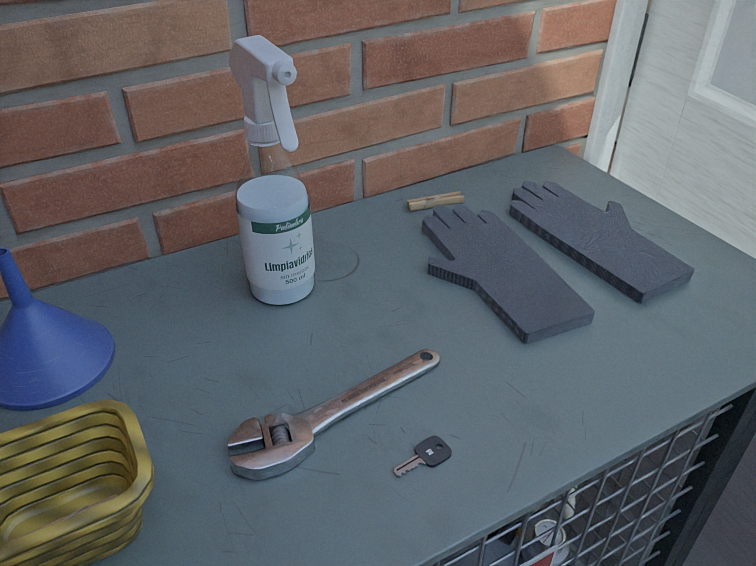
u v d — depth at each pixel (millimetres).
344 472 506
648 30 905
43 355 554
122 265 727
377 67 743
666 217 793
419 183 859
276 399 564
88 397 567
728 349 612
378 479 500
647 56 917
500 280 673
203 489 494
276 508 481
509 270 686
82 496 485
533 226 763
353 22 698
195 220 735
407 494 490
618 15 868
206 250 740
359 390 559
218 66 658
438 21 754
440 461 509
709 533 1036
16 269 532
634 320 644
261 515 476
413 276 701
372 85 753
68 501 481
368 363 598
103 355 591
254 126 558
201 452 521
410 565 446
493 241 728
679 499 838
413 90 790
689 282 692
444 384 578
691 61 850
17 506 467
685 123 883
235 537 463
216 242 753
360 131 780
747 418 724
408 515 476
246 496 489
